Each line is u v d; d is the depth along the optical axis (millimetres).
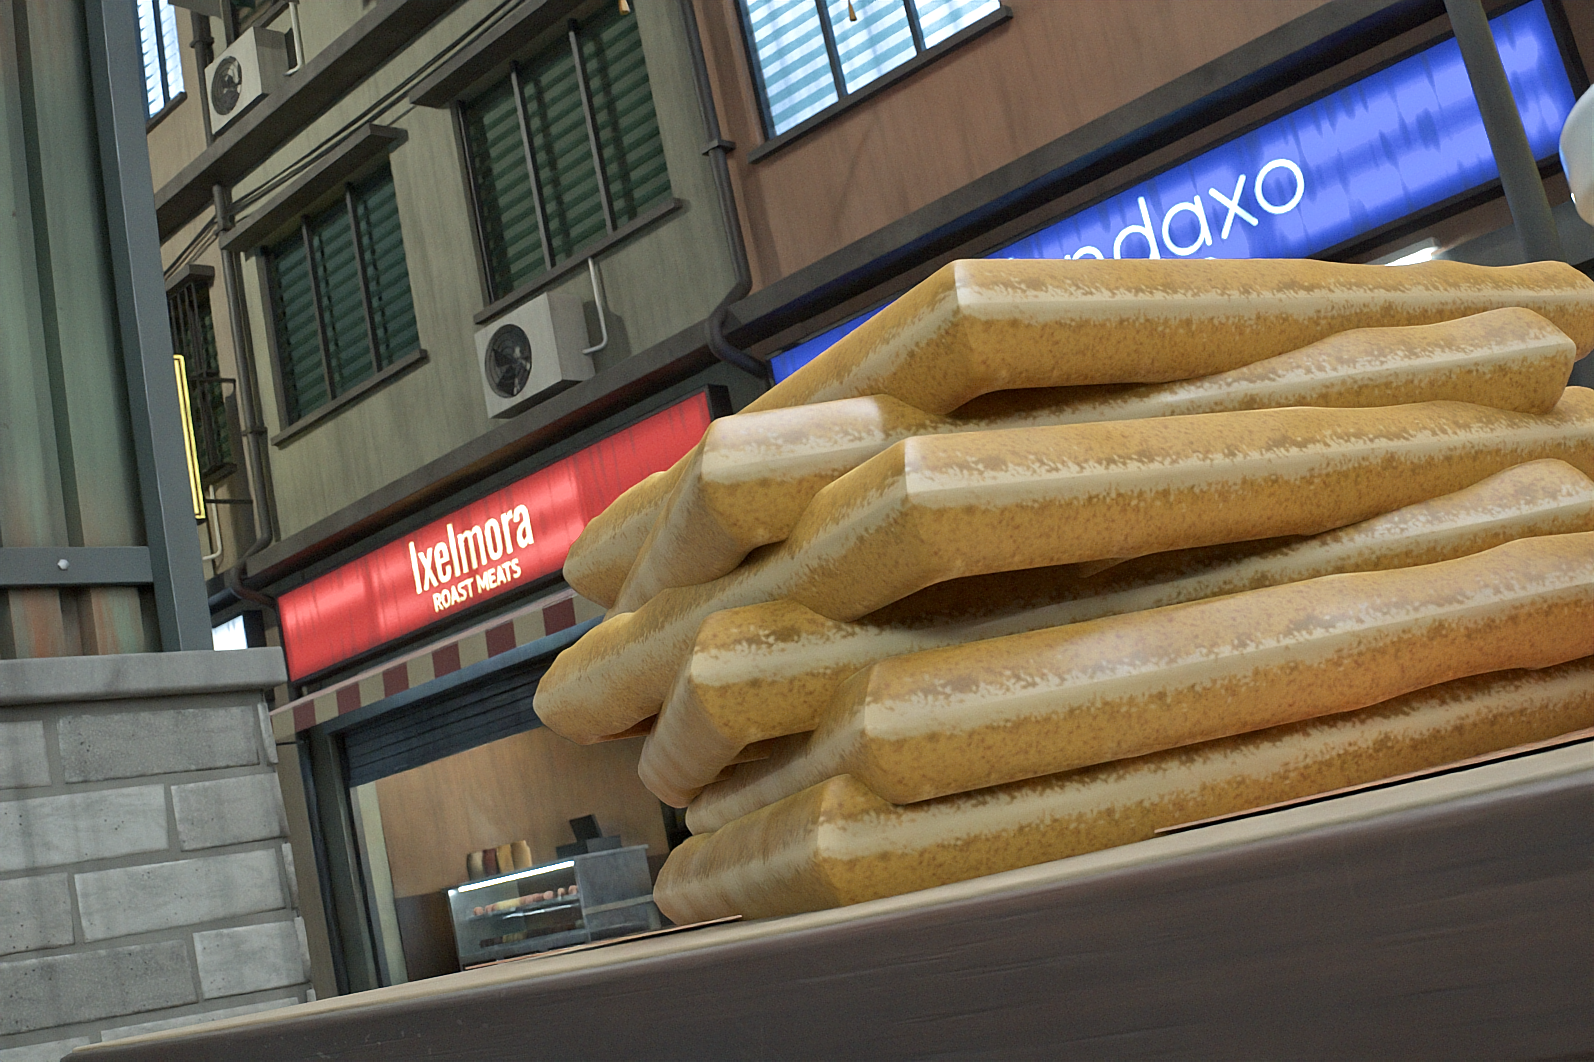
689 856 380
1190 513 282
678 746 337
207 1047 303
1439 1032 158
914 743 261
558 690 383
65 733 1710
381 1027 267
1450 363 317
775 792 322
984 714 263
